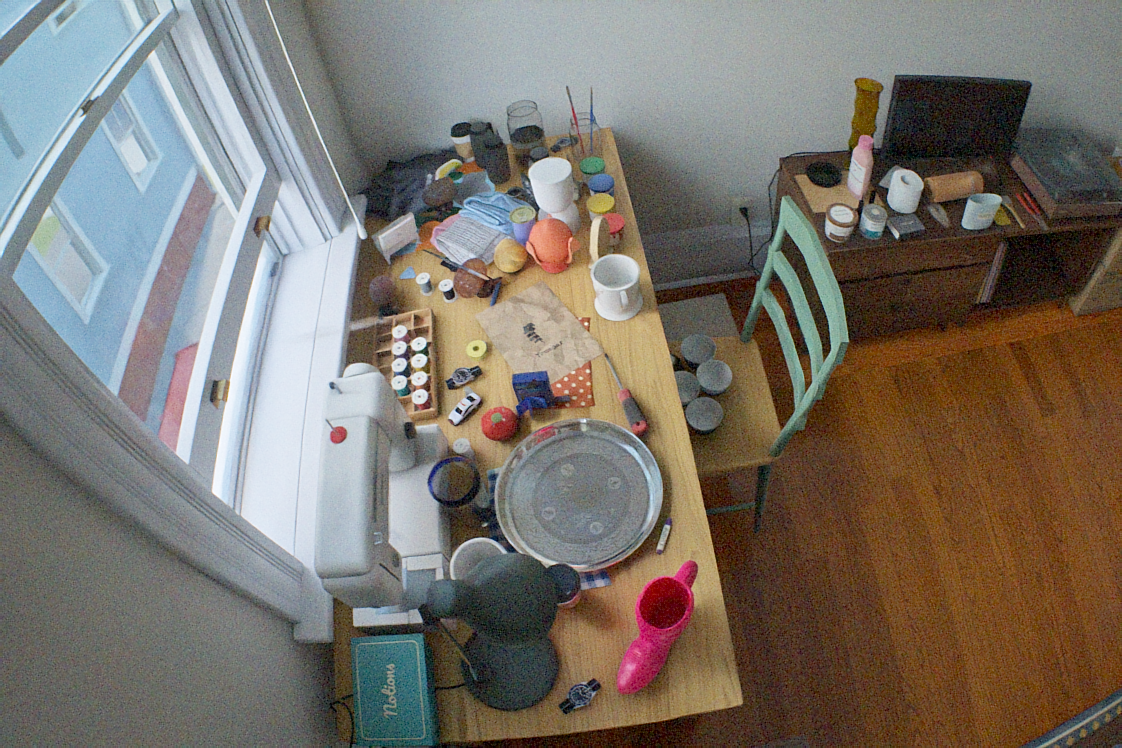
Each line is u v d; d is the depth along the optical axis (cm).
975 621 160.7
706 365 161.8
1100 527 167.1
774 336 225.4
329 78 156.4
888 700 153.1
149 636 61.0
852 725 151.0
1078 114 184.0
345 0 138.4
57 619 45.5
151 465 68.4
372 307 151.9
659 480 117.5
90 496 56.7
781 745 104.4
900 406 204.5
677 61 168.3
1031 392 200.0
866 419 203.5
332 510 91.7
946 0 150.3
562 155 175.8
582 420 126.1
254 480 117.5
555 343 139.9
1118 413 188.7
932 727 145.6
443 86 165.8
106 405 60.4
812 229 129.1
